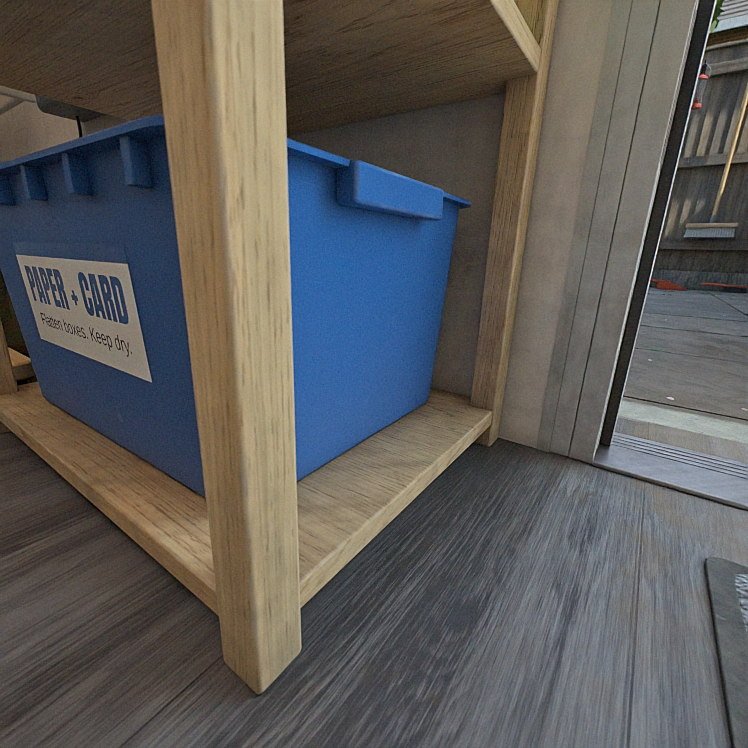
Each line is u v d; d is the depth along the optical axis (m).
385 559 0.277
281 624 0.190
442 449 0.342
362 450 0.336
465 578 0.262
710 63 3.042
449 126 0.423
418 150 0.448
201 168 0.124
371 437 0.360
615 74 0.333
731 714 0.184
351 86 0.377
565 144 0.366
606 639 0.223
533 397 0.435
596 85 0.343
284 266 0.148
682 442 0.473
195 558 0.213
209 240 0.130
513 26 0.278
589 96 0.347
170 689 0.191
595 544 0.298
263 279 0.141
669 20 0.308
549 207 0.385
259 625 0.177
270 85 0.128
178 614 0.230
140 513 0.247
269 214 0.138
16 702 0.183
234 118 0.120
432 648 0.215
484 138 0.405
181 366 0.227
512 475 0.389
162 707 0.183
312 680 0.197
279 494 0.171
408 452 0.335
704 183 3.211
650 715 0.186
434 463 0.320
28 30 0.297
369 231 0.277
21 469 0.372
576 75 0.349
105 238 0.236
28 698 0.185
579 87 0.350
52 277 0.302
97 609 0.231
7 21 0.285
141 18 0.276
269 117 0.130
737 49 2.943
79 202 0.242
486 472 0.393
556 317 0.403
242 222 0.130
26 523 0.300
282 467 0.169
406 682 0.197
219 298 0.134
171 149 0.131
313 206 0.228
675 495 0.364
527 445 0.452
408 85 0.371
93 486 0.274
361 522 0.246
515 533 0.307
